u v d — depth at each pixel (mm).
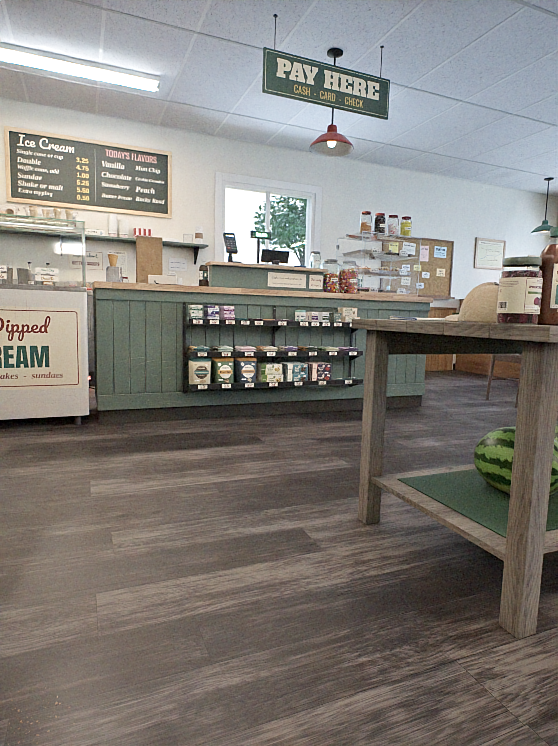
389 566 1446
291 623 1166
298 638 1113
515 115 4601
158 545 1534
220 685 966
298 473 2270
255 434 2979
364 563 1459
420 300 3933
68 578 1332
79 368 3008
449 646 1100
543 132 5002
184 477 2170
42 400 2948
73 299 2949
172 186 5234
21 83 4239
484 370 6572
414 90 4161
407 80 3989
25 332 2867
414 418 3589
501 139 5229
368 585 1340
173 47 3591
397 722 889
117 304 3049
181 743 833
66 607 1203
